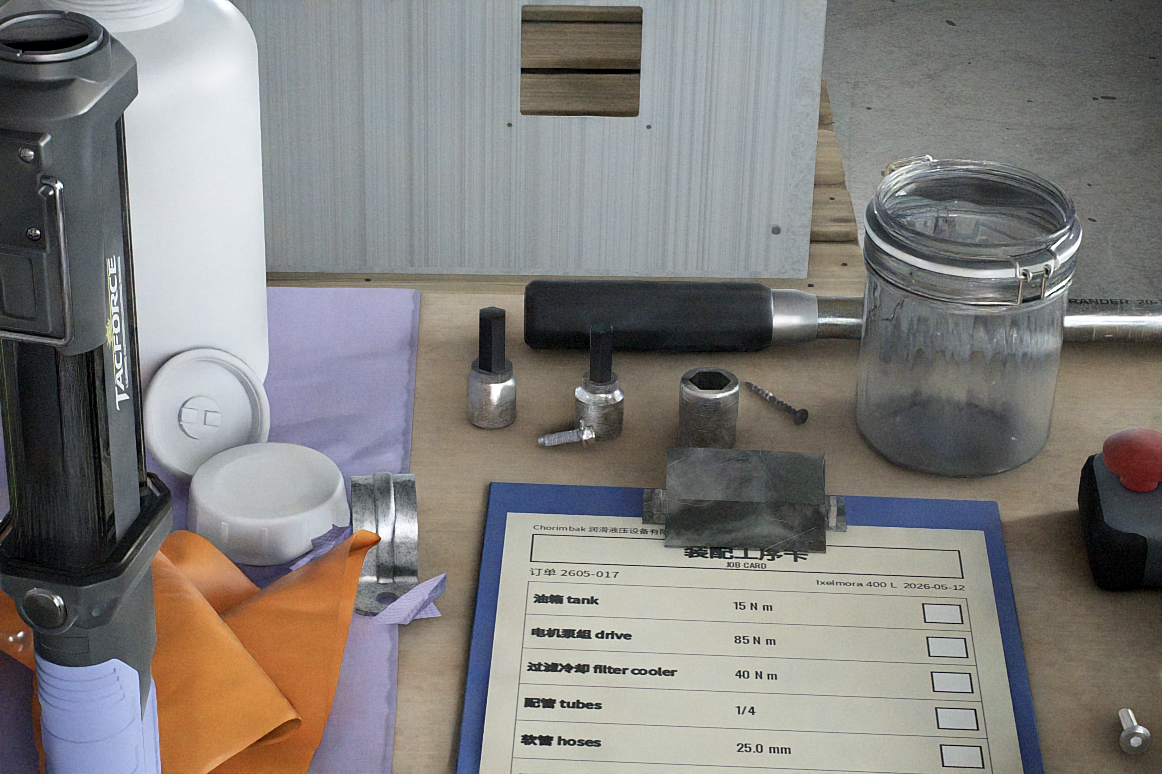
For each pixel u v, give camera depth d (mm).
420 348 1376
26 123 797
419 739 1104
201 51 1210
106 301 850
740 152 2950
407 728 1110
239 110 1232
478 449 1295
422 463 1283
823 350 1384
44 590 875
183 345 1258
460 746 1096
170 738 1063
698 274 3023
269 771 1073
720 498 1237
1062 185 3523
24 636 1115
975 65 3845
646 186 2968
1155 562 1196
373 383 1344
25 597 879
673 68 2901
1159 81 3813
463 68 2897
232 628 1126
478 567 1210
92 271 827
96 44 811
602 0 2862
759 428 1318
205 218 1236
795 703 1125
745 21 2877
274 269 3011
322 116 2921
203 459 1265
